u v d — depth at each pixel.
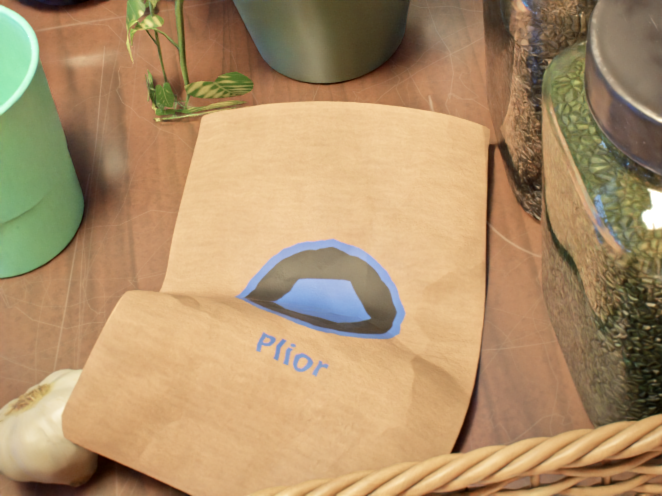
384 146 0.587
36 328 0.577
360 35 0.622
